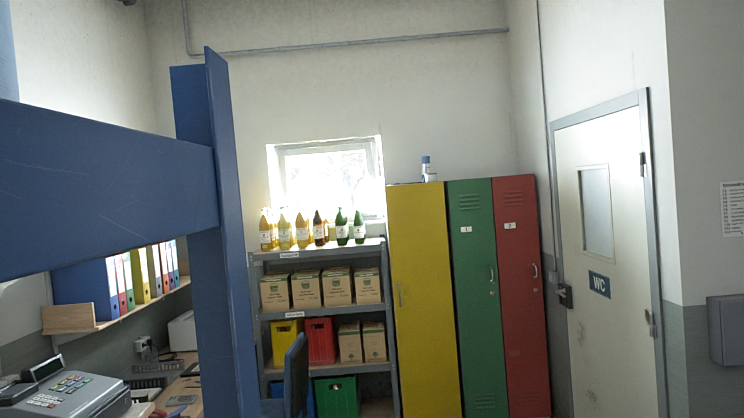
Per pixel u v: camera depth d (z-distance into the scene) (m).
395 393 3.406
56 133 0.149
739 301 1.753
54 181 0.146
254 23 3.776
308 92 3.795
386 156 3.812
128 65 3.436
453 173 3.816
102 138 0.174
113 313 2.455
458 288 3.326
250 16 3.774
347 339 3.446
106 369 2.859
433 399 3.356
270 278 3.421
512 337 3.338
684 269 1.831
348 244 3.492
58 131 0.150
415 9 3.769
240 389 0.299
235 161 0.328
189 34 3.781
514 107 3.744
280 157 3.877
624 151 2.144
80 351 2.633
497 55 3.780
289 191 3.916
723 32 1.798
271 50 3.710
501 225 3.309
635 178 2.073
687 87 1.806
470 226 3.308
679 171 1.817
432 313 3.333
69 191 0.153
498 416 3.359
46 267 0.140
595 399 2.675
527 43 3.323
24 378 1.939
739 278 1.832
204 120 0.329
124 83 3.358
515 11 3.522
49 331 2.333
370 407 3.689
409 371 3.349
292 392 2.760
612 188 2.282
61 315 2.330
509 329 3.336
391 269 3.323
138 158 0.200
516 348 3.341
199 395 2.652
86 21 2.958
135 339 3.215
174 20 3.777
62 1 2.737
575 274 2.807
